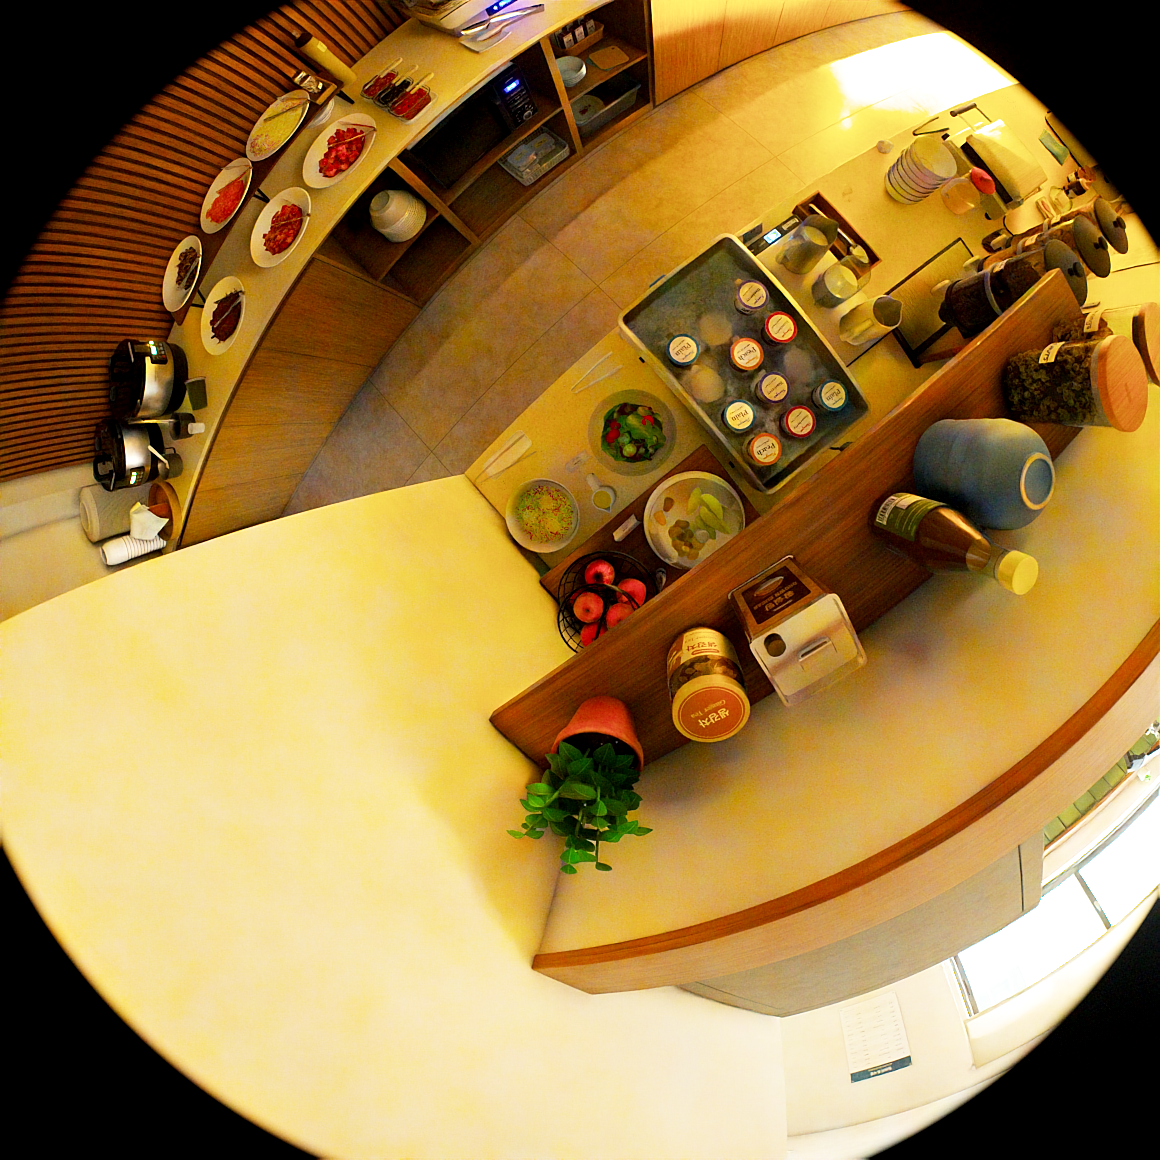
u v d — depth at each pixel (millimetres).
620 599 945
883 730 330
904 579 431
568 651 945
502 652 746
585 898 413
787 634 351
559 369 1783
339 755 375
